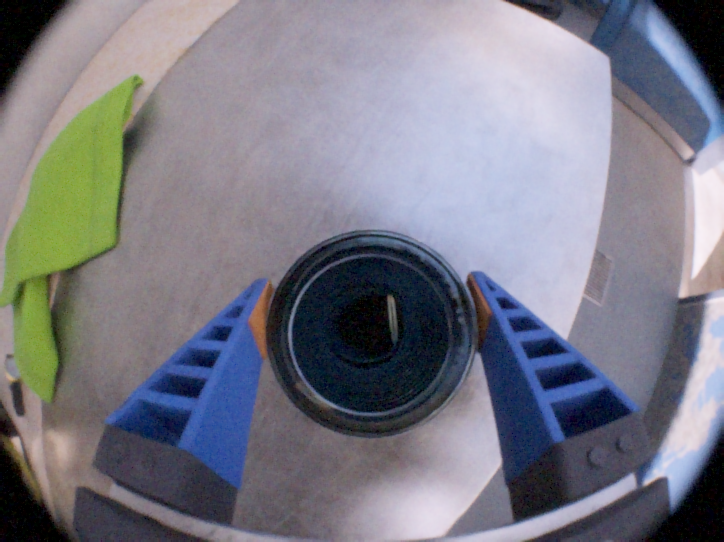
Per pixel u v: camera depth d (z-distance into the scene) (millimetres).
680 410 544
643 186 916
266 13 160
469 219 120
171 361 65
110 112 136
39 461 123
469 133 127
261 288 95
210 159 140
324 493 108
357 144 131
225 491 53
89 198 141
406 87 134
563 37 133
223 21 166
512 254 116
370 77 137
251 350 82
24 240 114
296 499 108
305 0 158
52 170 125
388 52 140
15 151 167
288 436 114
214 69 154
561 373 60
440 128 128
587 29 1089
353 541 102
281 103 140
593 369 54
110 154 141
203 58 158
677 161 899
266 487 111
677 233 856
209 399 56
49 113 199
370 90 136
